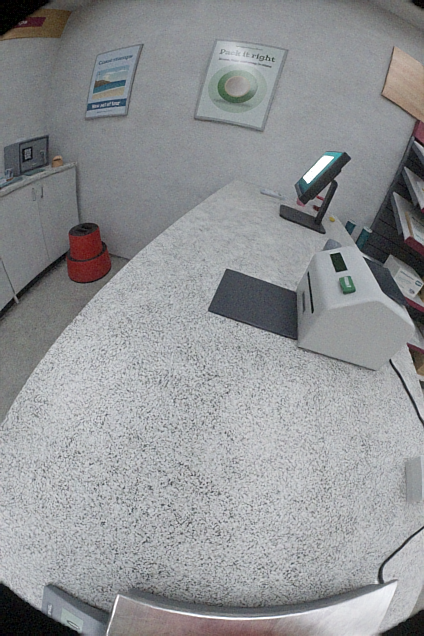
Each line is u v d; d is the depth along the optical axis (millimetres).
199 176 1319
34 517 87
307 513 175
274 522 165
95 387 234
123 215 1618
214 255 512
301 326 373
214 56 707
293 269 557
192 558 120
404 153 835
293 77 752
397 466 223
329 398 303
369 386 335
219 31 562
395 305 278
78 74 722
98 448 184
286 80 777
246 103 923
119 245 1831
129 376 259
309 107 870
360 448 246
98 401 223
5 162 834
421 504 162
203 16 457
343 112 827
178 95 937
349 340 321
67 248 1645
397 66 422
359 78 623
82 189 1492
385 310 269
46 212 1222
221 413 256
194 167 1281
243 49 651
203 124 1069
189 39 616
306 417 274
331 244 642
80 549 86
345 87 704
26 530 66
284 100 876
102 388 236
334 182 759
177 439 220
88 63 662
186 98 951
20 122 746
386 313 272
